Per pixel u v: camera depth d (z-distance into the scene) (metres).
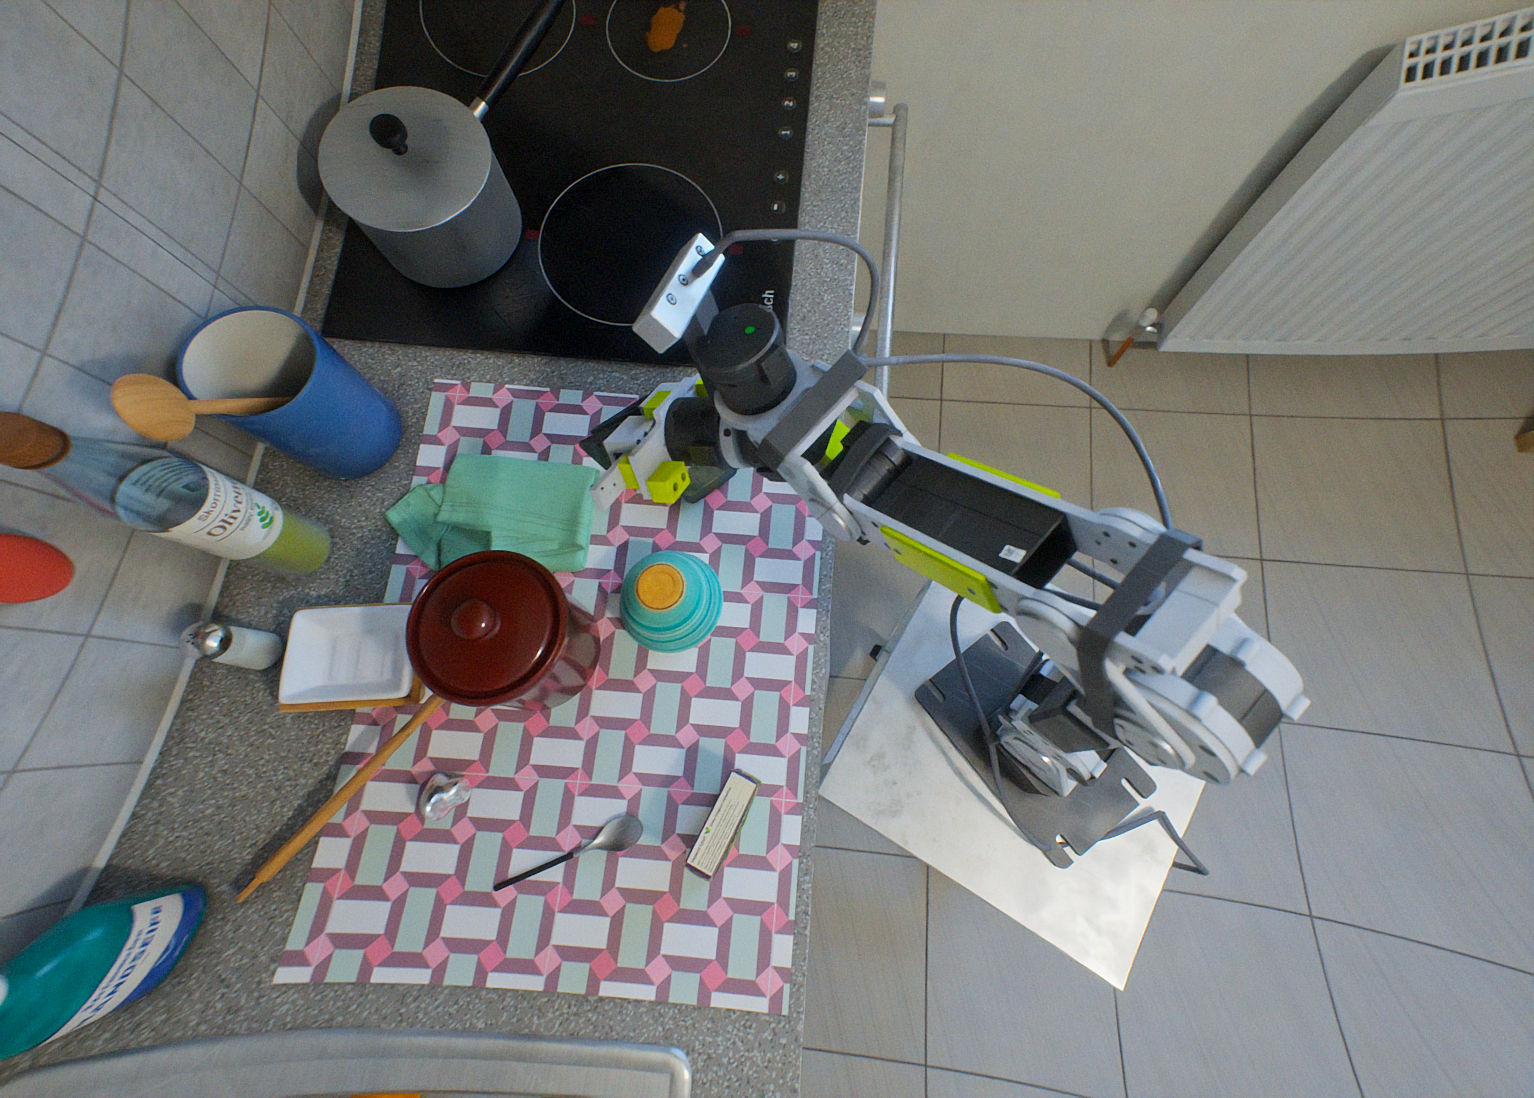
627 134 0.960
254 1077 0.709
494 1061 0.700
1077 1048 1.488
